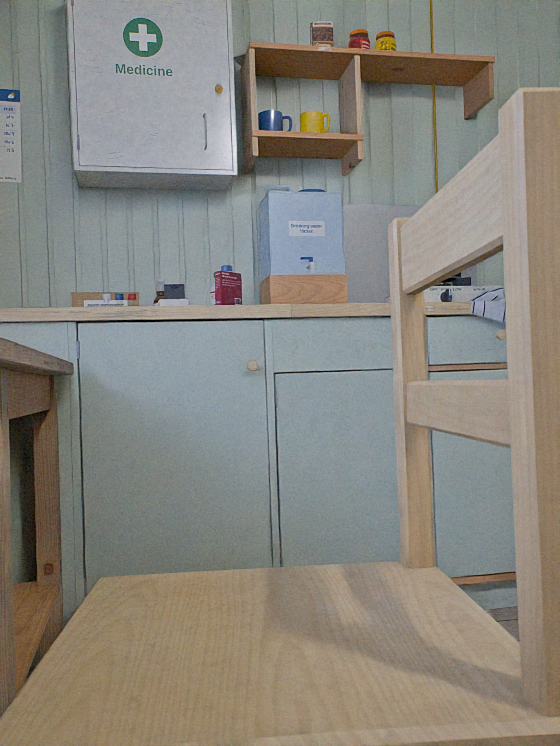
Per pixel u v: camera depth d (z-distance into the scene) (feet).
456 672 1.690
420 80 8.205
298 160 8.036
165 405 5.835
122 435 5.759
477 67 7.928
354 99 7.553
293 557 6.038
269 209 7.306
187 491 5.861
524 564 1.513
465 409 1.933
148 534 5.790
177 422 5.853
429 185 8.338
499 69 8.547
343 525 6.134
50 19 7.481
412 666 1.732
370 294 8.137
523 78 8.611
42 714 1.555
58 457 5.470
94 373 5.722
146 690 1.652
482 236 1.757
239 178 7.869
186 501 5.858
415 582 2.431
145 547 5.783
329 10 8.117
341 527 6.130
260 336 6.010
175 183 7.482
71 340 5.689
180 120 7.142
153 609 2.242
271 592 2.374
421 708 1.514
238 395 5.962
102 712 1.551
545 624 1.462
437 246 2.144
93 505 5.704
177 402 5.855
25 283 7.404
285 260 7.327
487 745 1.424
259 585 2.460
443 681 1.643
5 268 7.345
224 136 7.232
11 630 3.376
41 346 5.641
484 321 6.442
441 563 6.316
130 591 2.448
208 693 1.623
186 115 7.156
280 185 7.593
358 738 1.417
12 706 1.601
